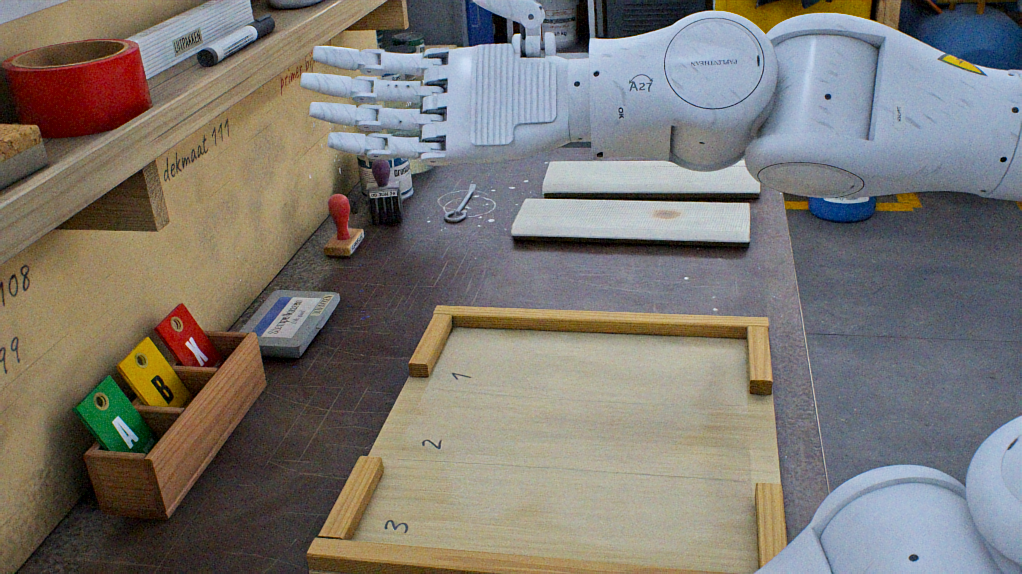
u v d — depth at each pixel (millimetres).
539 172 1490
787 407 903
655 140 623
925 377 2534
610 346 996
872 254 3188
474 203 1394
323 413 939
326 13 1015
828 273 3087
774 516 730
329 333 1079
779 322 1043
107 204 765
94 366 857
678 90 586
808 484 804
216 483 852
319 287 1183
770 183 632
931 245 3222
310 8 1086
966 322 2768
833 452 2279
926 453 2255
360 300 1146
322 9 1013
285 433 913
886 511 416
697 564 713
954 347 2654
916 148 577
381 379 988
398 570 714
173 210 977
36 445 784
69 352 822
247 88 845
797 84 595
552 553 732
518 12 635
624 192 1363
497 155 639
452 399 926
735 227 1212
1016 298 2874
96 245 854
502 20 6317
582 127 628
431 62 658
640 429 866
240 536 788
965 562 386
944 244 3223
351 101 1458
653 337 1007
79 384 837
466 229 1313
